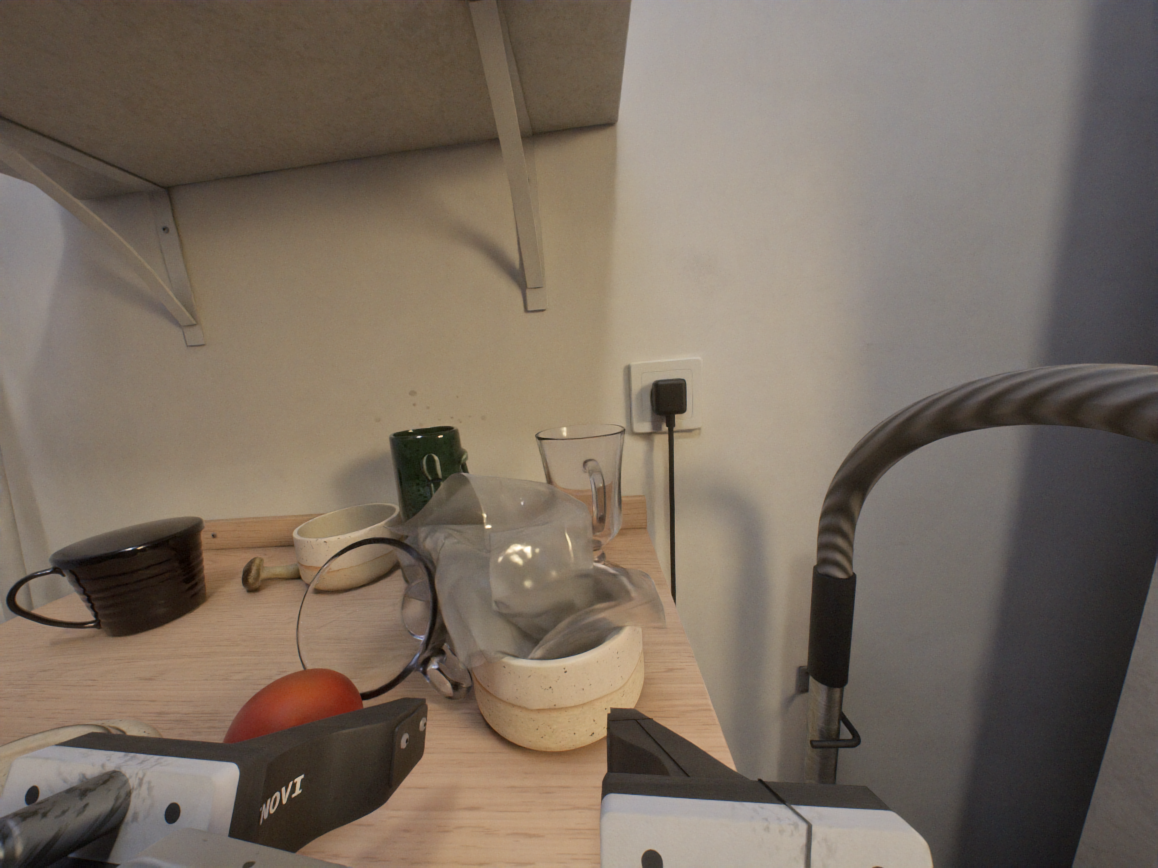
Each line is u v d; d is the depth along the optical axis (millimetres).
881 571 460
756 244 395
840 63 358
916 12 346
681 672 233
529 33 270
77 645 308
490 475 466
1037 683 478
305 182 410
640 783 58
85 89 280
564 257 410
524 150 386
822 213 385
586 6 253
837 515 362
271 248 427
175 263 432
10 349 473
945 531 445
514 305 423
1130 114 350
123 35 242
